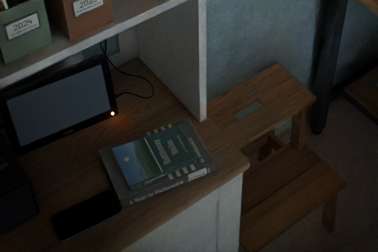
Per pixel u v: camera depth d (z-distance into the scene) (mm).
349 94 2473
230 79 2167
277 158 2192
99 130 1581
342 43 2524
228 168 1506
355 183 2415
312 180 2130
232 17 1989
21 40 1155
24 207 1360
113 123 1598
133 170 1451
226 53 2072
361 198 2369
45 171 1492
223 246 1720
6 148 1373
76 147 1543
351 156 2505
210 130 1587
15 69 1156
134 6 1287
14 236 1371
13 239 1366
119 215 1412
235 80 2189
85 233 1379
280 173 2147
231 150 1544
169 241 1535
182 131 1534
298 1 2171
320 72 2368
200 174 1476
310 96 2069
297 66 2401
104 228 1388
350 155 2509
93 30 1232
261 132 1962
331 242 2238
